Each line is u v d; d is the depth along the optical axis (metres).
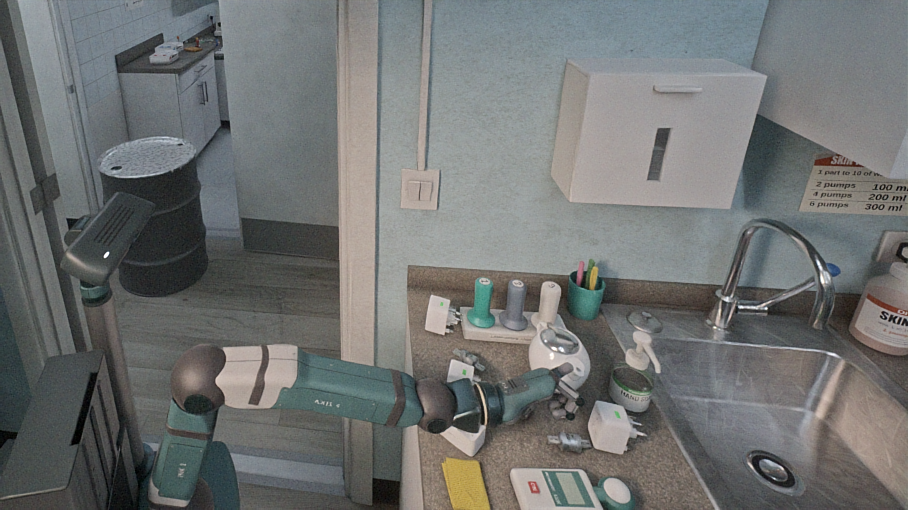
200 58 3.868
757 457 0.994
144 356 2.166
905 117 0.713
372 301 1.318
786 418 1.069
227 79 2.521
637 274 1.198
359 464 1.528
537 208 1.180
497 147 1.144
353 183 1.214
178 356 2.160
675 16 1.000
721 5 0.981
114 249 0.812
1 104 1.368
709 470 0.831
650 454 0.862
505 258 1.236
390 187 1.218
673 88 0.905
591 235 1.182
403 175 1.192
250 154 2.637
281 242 2.779
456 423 0.763
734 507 0.778
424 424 0.763
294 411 1.895
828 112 0.835
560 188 1.082
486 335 1.101
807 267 1.130
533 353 0.977
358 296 1.321
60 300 1.652
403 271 1.292
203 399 0.734
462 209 1.209
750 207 1.104
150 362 2.135
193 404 0.735
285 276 2.636
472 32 1.068
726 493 0.797
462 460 0.852
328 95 2.433
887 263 1.101
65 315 1.679
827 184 1.062
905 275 1.003
